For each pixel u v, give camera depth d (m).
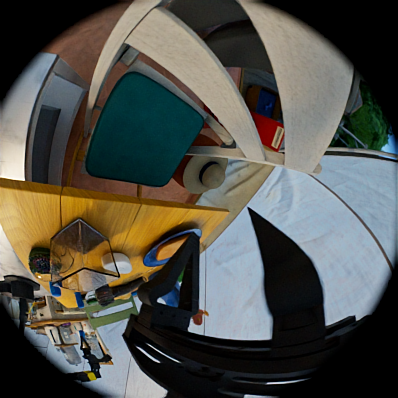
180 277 0.426
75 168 0.564
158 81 0.233
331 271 0.177
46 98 0.154
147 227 0.236
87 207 0.130
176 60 0.076
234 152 0.352
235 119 0.168
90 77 0.281
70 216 0.119
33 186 0.068
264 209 0.728
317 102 0.057
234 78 0.671
